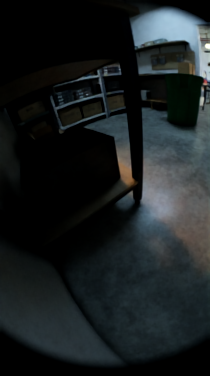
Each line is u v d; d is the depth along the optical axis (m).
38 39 0.118
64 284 0.424
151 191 0.766
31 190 0.349
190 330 0.181
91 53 0.208
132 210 0.691
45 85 0.436
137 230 0.597
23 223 0.476
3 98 0.274
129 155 1.109
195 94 1.135
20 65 0.140
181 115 1.429
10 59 0.116
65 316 0.237
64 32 0.135
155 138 1.294
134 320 0.284
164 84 2.128
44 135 0.949
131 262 0.484
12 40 0.085
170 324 0.235
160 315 0.279
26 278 0.248
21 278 0.228
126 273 0.450
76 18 0.102
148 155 1.063
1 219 0.249
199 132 1.314
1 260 0.205
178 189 0.734
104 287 0.414
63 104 1.664
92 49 0.201
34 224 0.472
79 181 0.463
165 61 1.670
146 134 1.403
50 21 0.086
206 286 0.307
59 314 0.226
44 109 1.532
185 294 0.317
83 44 0.181
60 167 0.380
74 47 0.177
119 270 0.465
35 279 0.283
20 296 0.170
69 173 0.415
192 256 0.432
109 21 0.136
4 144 0.694
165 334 0.204
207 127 1.432
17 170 0.787
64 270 0.486
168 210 0.643
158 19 0.899
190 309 0.258
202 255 0.418
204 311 0.225
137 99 0.325
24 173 0.447
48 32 0.116
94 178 0.501
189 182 0.756
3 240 0.268
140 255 0.500
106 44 0.206
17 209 0.494
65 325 0.195
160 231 0.566
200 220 0.549
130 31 0.168
